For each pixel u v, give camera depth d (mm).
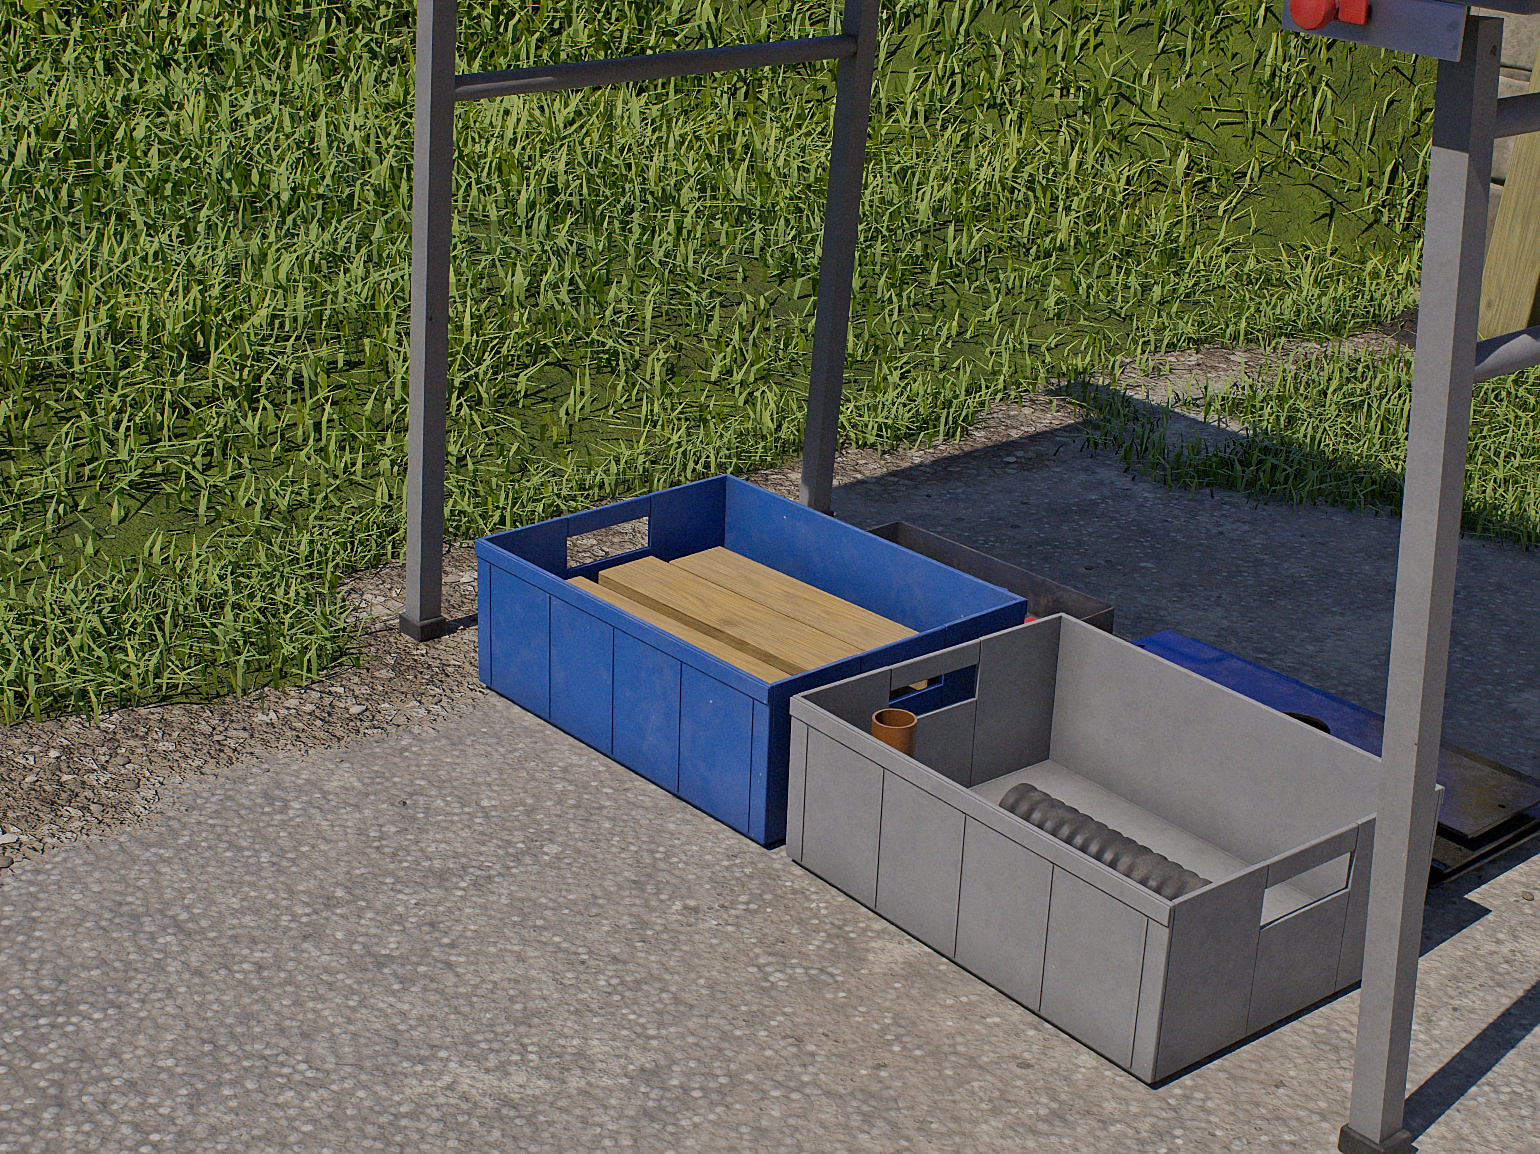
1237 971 1640
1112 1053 1639
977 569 2430
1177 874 1788
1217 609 2436
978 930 1727
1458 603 2476
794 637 2072
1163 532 2639
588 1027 1671
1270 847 1884
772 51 2305
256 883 1840
